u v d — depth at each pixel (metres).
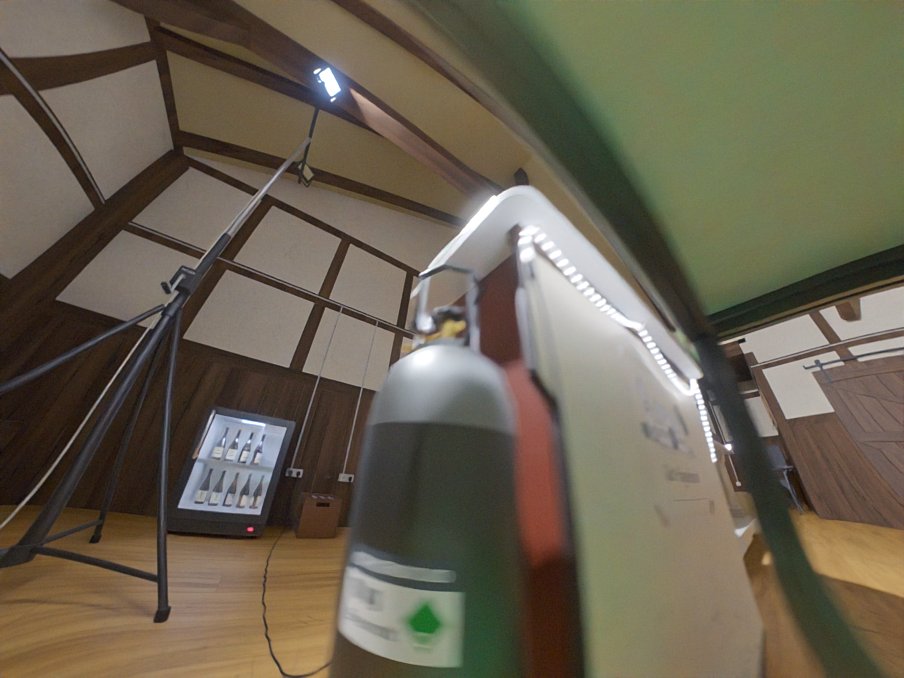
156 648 0.510
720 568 0.582
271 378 2.390
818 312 3.187
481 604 0.180
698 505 0.623
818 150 0.205
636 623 0.296
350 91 2.005
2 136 1.172
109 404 0.857
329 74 1.820
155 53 1.717
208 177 2.703
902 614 0.841
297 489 2.171
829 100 0.176
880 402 2.502
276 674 0.514
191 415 1.923
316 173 3.307
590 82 0.198
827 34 0.150
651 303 4.927
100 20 1.341
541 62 0.162
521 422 0.423
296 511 2.043
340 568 1.279
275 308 2.654
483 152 3.808
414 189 4.157
